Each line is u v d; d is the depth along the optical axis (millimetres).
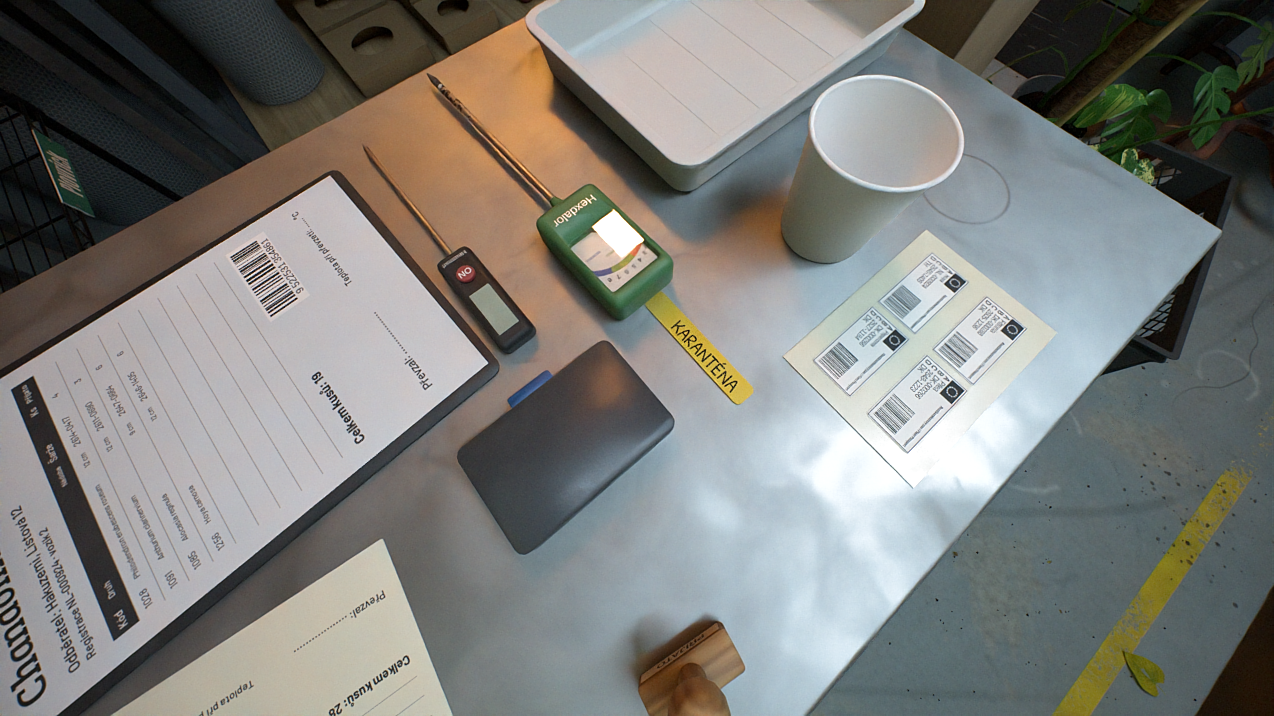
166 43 1352
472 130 342
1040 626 930
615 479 237
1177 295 975
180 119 1132
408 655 218
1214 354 1139
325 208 313
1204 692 886
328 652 219
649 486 245
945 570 969
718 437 254
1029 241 299
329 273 293
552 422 240
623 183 322
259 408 261
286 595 228
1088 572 964
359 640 220
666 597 226
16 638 220
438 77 363
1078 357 269
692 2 387
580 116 346
